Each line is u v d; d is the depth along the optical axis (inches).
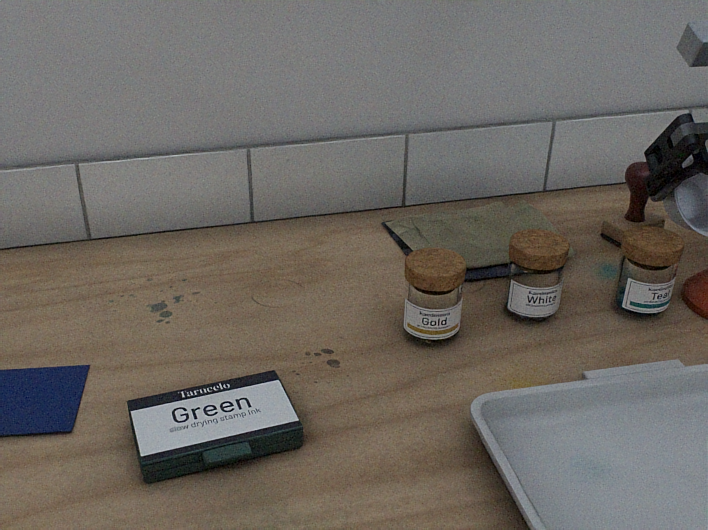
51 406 21.21
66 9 25.51
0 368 22.71
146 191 28.84
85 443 20.04
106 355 23.23
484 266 26.57
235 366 22.75
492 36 29.23
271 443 19.43
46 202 28.19
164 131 28.21
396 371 22.52
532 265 23.31
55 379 22.21
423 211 31.31
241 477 19.01
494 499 18.38
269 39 27.45
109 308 25.39
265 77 28.07
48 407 21.18
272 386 20.83
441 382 22.09
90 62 26.48
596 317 24.84
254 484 18.81
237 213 30.09
